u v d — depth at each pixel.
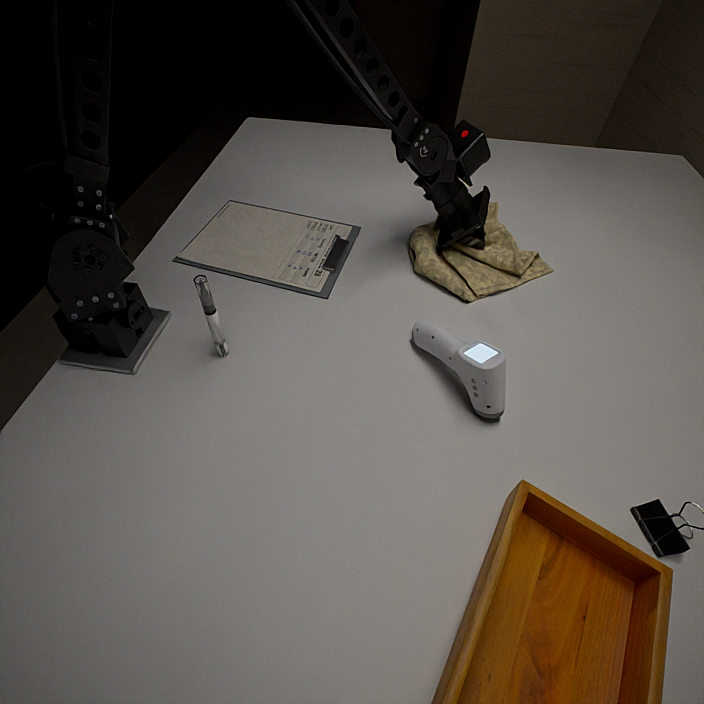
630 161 1.040
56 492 0.451
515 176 0.971
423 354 0.596
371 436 0.506
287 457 0.485
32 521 0.430
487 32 1.447
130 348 0.569
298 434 0.505
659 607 0.347
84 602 0.384
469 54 1.504
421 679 0.353
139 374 0.560
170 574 0.401
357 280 0.703
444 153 0.602
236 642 0.366
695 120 1.110
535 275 0.717
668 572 0.365
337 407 0.533
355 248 0.765
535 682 0.344
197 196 0.875
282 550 0.418
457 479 0.472
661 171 1.007
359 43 0.486
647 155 1.066
